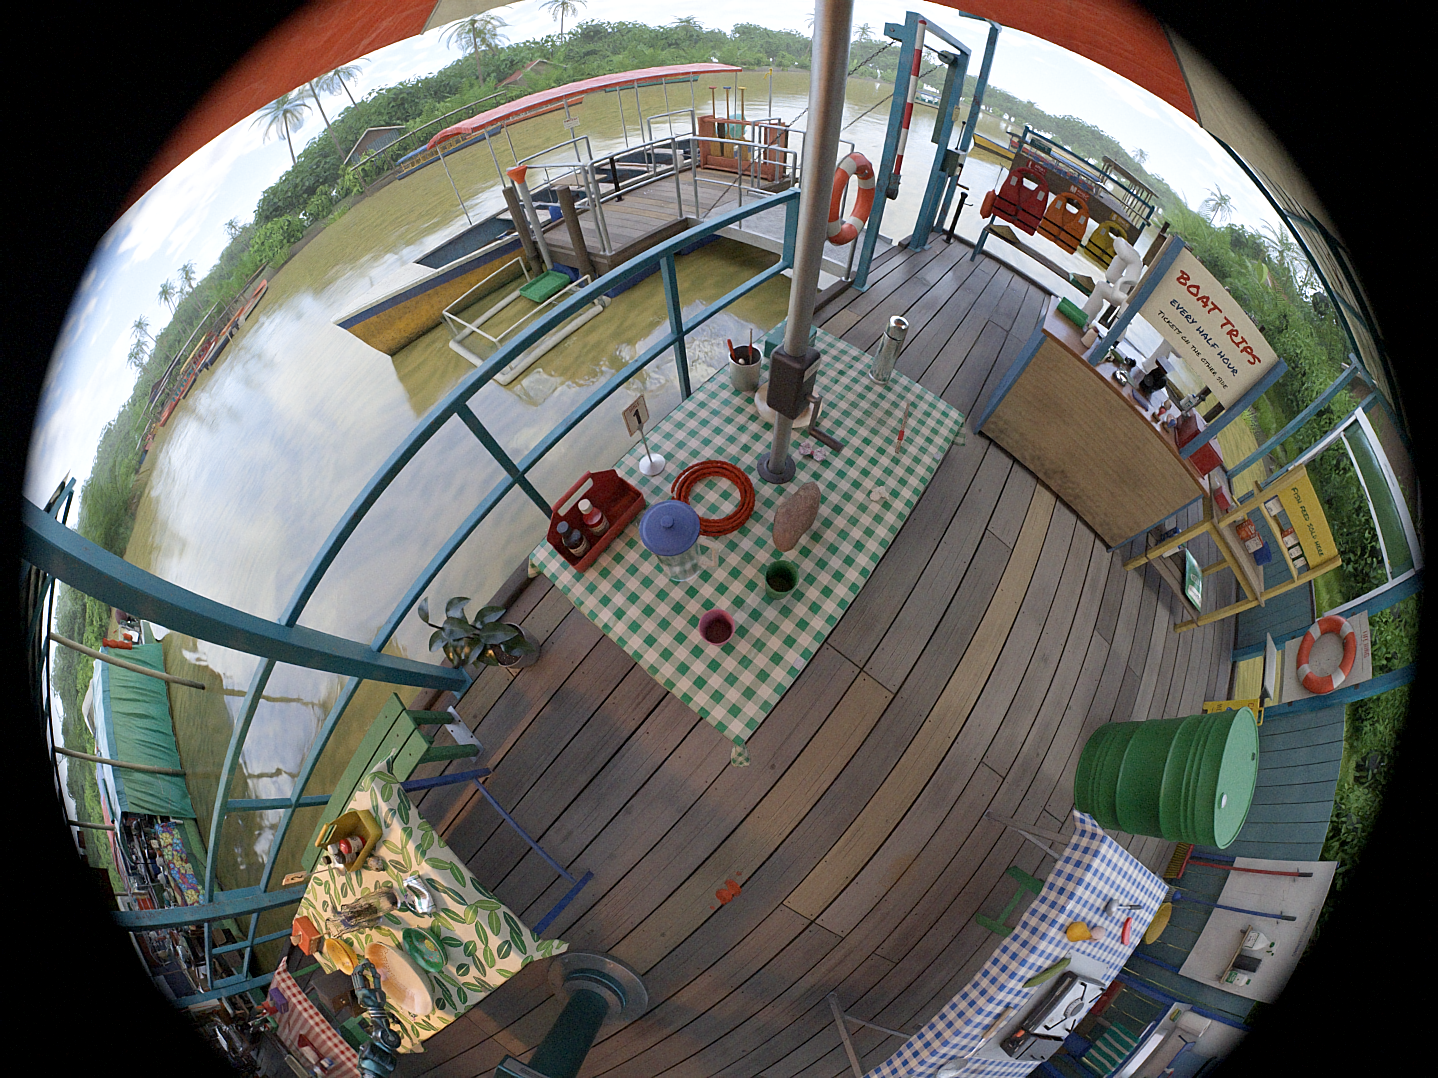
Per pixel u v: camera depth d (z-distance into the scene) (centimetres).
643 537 77.2
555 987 105.2
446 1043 78.6
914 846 131.6
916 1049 50.3
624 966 112.9
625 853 135.5
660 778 146.4
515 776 146.0
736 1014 105.1
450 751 129.2
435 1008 50.1
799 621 91.6
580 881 120.4
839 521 99.5
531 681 159.8
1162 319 69.8
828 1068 86.1
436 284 280.6
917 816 136.2
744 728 84.1
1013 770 138.5
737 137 421.1
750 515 99.5
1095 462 143.2
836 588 93.8
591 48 1743.9
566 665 162.0
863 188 152.0
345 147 1033.5
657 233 276.1
